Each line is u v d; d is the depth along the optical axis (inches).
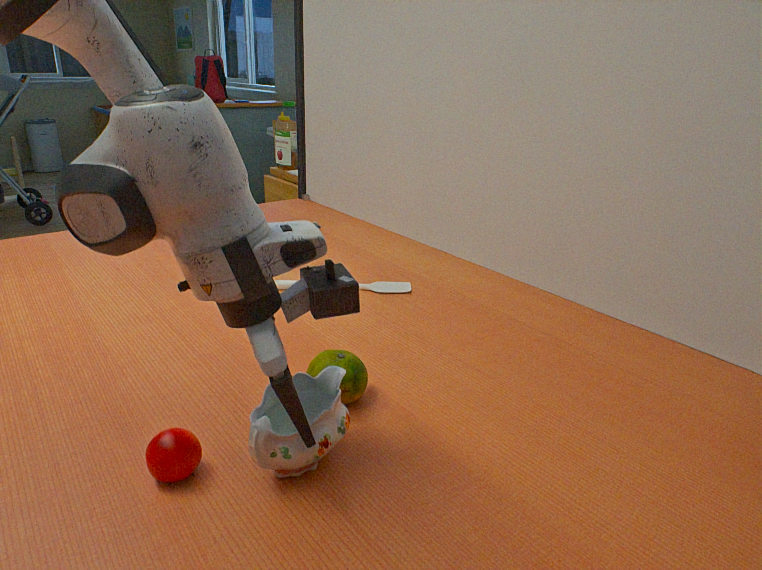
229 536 19.84
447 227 50.16
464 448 24.92
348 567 18.78
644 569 18.99
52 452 23.66
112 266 45.01
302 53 62.55
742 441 25.87
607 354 33.62
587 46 35.91
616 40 34.30
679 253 34.09
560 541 20.08
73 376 29.38
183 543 19.46
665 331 35.89
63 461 23.17
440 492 22.28
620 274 37.59
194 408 27.10
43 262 45.39
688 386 30.40
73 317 36.02
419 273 45.71
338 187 62.93
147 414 26.50
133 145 16.62
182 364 30.96
